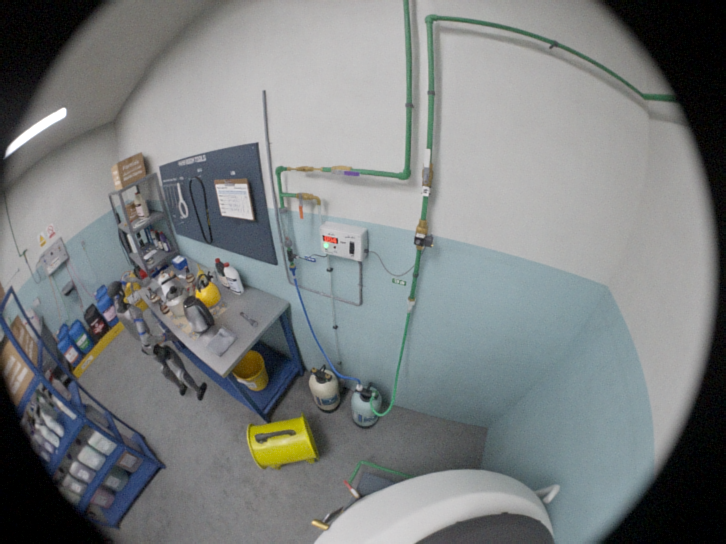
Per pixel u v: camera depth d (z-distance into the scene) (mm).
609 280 557
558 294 727
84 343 1491
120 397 1377
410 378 1436
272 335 1941
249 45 670
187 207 1512
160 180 1578
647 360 227
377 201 904
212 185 1243
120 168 1221
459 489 384
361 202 936
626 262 445
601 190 448
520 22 280
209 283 1424
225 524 756
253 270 1531
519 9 242
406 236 932
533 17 236
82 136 1157
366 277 1135
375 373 1568
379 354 1423
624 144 297
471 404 1343
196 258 1908
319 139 852
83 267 1782
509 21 300
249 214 1171
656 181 215
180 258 1849
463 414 1449
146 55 685
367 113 722
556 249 656
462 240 833
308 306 1461
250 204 1131
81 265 1740
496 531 189
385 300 1161
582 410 489
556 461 468
